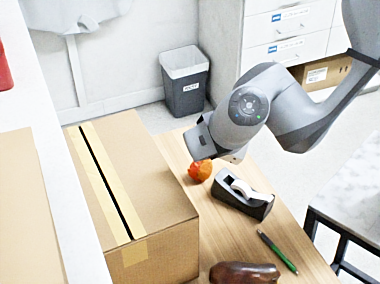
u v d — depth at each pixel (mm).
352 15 839
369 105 2947
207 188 1285
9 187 489
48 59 2562
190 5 2692
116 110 2910
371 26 831
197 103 2851
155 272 1008
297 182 2500
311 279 1090
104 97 2840
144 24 2653
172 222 947
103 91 2812
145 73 2848
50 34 2484
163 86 2938
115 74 2774
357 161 1425
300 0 2317
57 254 436
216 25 2543
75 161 1068
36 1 2229
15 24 863
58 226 545
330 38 2542
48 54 2545
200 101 2851
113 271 943
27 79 745
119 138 1121
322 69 2797
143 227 938
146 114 2898
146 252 954
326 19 2452
